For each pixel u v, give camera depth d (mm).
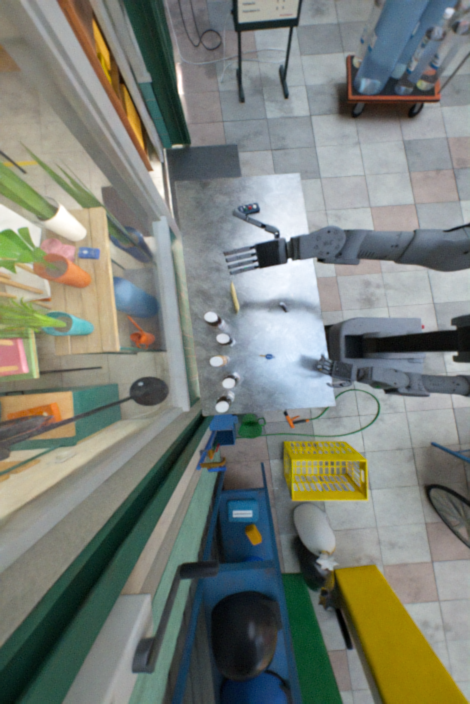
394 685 899
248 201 745
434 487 1352
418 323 1127
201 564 410
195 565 409
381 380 548
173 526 601
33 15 453
